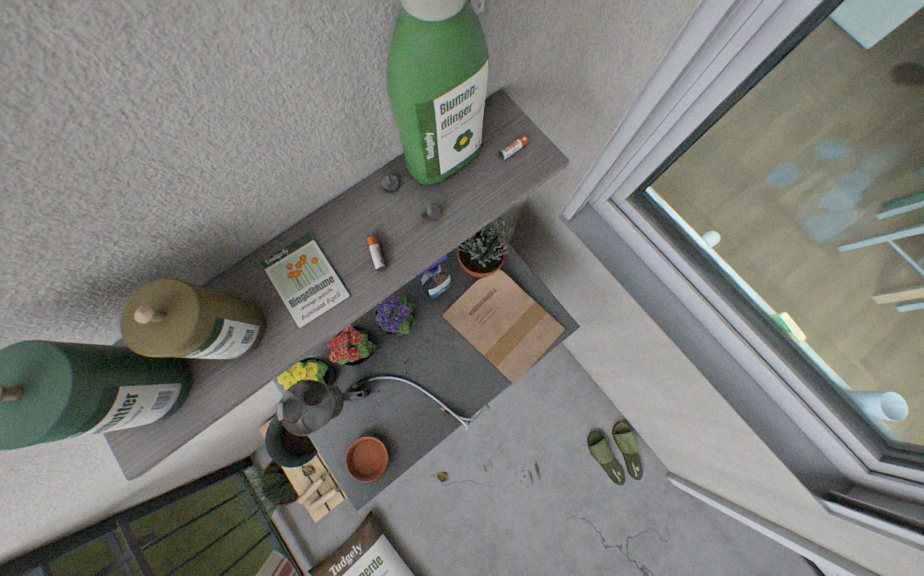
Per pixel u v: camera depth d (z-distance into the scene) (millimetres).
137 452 394
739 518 1232
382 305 759
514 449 1662
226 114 289
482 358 875
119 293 368
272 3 247
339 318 432
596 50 577
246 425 1146
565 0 448
